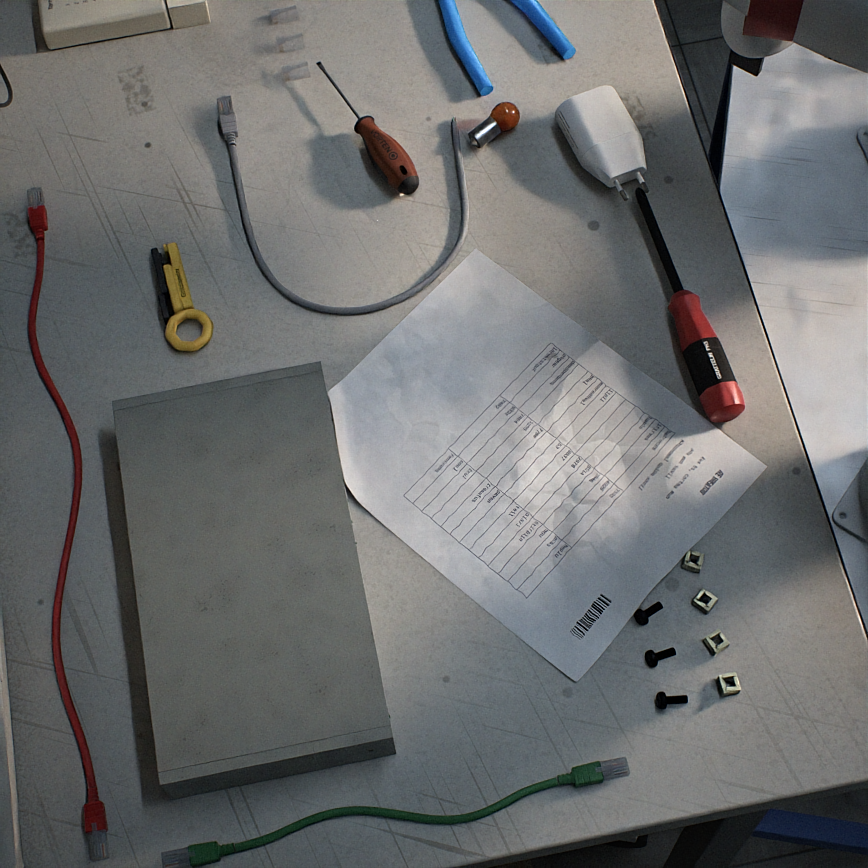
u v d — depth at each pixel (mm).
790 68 1426
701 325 1160
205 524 1090
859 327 1310
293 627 1055
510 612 1098
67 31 1308
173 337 1191
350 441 1158
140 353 1198
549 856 1910
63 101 1303
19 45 1330
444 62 1306
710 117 2367
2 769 886
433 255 1226
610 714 1065
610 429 1155
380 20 1327
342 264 1226
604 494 1133
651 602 1098
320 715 1029
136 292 1222
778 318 1316
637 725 1061
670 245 1222
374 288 1215
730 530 1119
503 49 1309
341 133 1279
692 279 1208
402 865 1027
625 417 1159
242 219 1247
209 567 1076
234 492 1099
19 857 1028
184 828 1043
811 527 1117
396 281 1217
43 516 1143
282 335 1200
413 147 1270
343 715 1028
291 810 1045
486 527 1126
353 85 1299
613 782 1045
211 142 1280
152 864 1034
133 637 1101
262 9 1337
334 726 1025
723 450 1144
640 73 1293
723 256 1216
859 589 1212
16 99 1306
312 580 1069
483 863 1033
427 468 1148
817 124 1399
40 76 1315
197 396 1133
